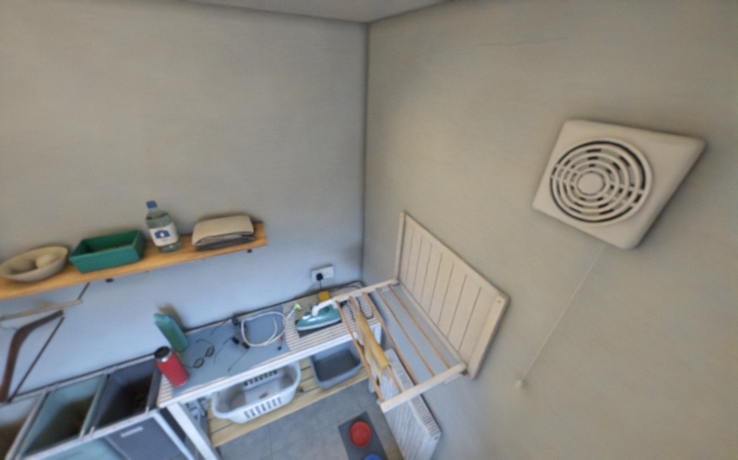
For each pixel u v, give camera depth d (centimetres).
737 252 39.1
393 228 138.9
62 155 99.5
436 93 90.0
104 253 104.8
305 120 130.6
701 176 40.8
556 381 70.1
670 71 41.6
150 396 134.3
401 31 100.7
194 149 116.6
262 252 156.0
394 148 122.1
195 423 145.6
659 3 41.2
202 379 133.7
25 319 120.4
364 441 186.1
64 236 111.7
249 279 161.1
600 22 48.0
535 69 59.7
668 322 47.6
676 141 39.7
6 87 86.2
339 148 145.2
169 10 93.3
